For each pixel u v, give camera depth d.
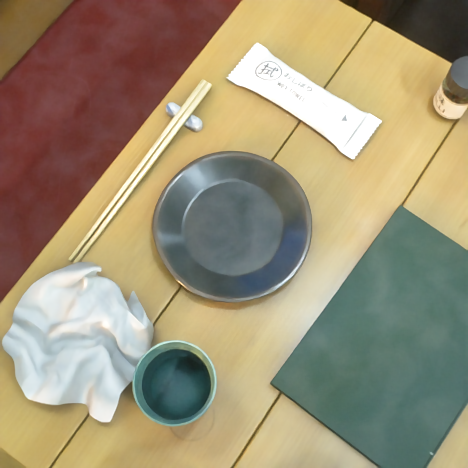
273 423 0.641
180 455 0.632
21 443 0.636
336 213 0.704
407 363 0.645
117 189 0.714
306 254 0.669
